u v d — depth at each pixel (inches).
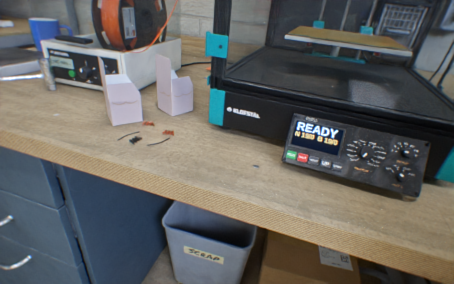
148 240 34.77
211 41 14.68
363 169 13.19
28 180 19.23
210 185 12.81
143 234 32.97
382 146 13.15
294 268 31.30
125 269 30.61
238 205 12.38
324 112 14.61
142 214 31.49
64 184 19.39
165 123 18.25
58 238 22.01
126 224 28.51
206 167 14.10
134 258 32.13
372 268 41.03
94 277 25.17
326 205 12.30
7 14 46.29
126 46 21.42
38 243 23.73
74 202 20.37
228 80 15.76
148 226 33.81
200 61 35.50
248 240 37.89
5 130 15.55
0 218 23.82
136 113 17.68
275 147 16.70
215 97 16.59
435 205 13.04
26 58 25.07
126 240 29.29
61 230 21.19
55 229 21.44
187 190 13.00
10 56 25.17
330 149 13.65
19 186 20.05
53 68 21.97
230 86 16.14
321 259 32.72
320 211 11.91
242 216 12.63
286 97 15.22
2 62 23.28
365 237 10.93
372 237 10.84
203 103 22.18
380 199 13.06
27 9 44.44
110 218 25.42
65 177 18.96
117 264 28.63
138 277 34.46
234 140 17.01
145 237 33.71
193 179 13.10
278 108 15.45
